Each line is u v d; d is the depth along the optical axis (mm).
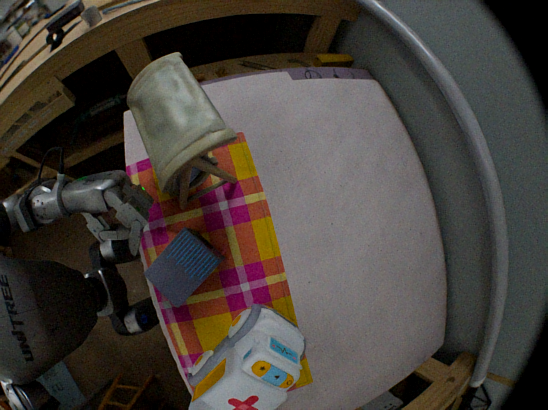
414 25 174
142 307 527
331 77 393
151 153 216
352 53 434
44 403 100
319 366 291
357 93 373
